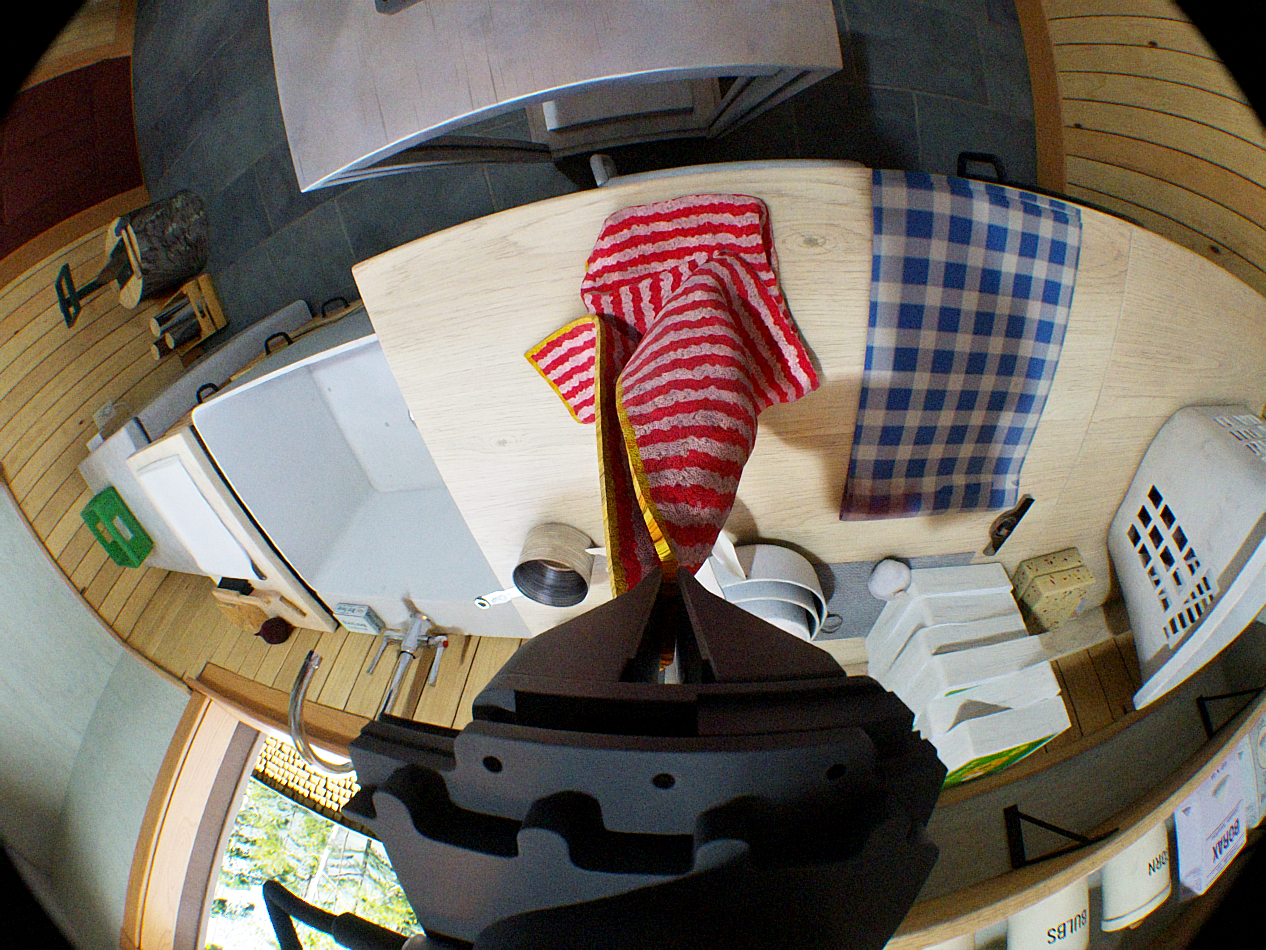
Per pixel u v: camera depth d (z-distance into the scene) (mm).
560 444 392
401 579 778
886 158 857
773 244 264
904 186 219
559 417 375
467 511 458
